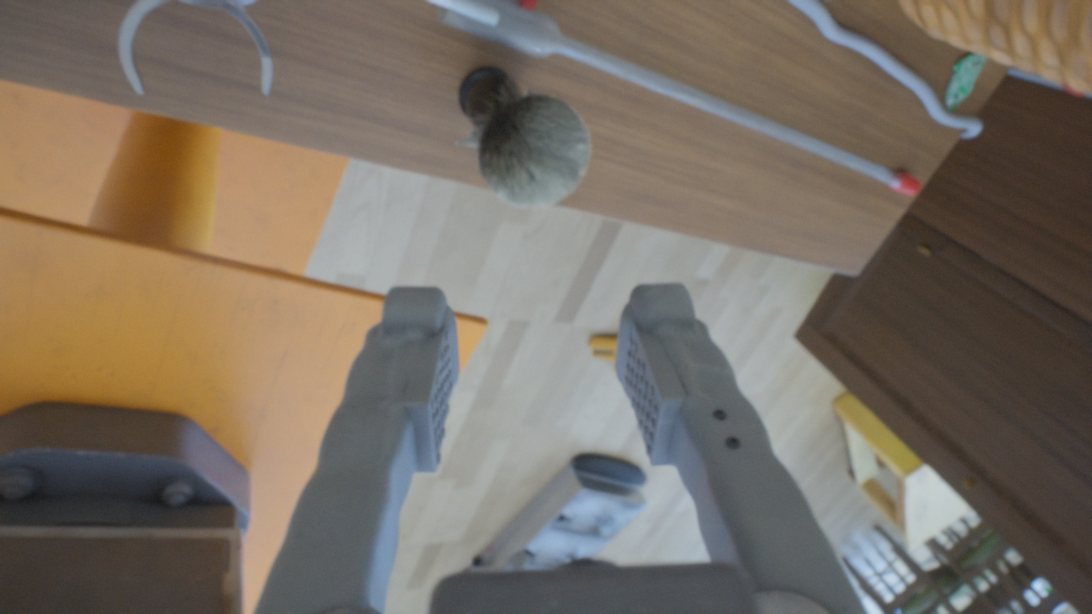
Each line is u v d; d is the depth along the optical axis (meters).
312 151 1.180
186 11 0.284
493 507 2.187
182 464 0.422
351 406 0.127
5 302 0.356
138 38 0.284
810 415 2.678
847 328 1.794
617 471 2.271
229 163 1.135
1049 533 1.320
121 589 0.367
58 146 1.013
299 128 0.336
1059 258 0.869
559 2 0.347
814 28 0.422
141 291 0.384
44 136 0.997
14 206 1.042
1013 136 0.936
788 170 0.497
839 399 2.659
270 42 0.305
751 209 0.508
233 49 0.301
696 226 0.496
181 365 0.426
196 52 0.296
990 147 0.964
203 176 0.858
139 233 0.661
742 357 2.196
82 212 1.090
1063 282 0.862
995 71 0.517
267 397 0.471
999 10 0.344
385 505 0.108
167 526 0.421
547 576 0.057
